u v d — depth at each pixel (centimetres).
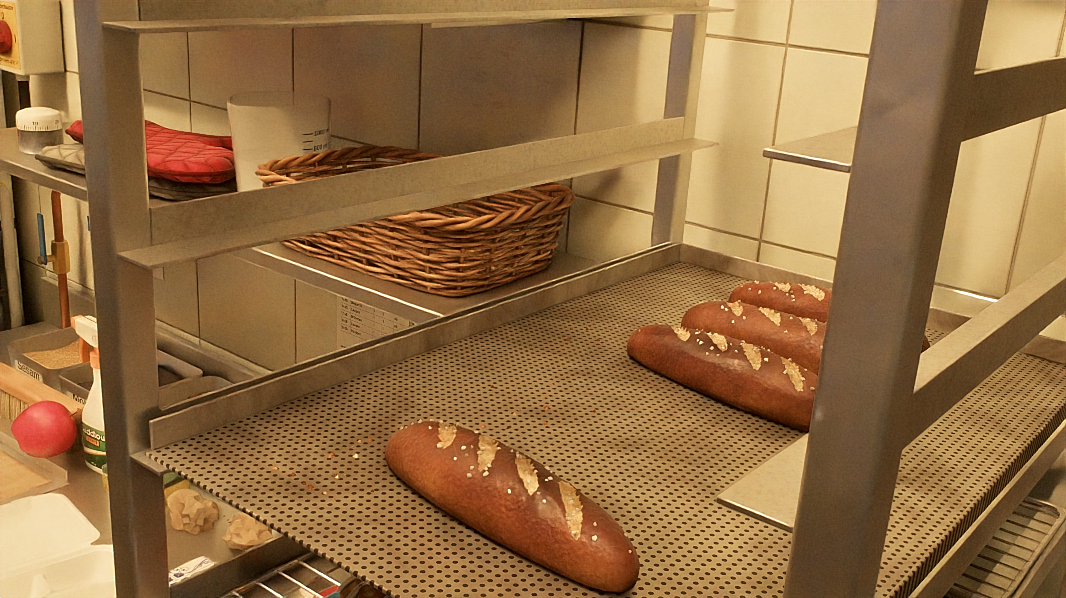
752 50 110.1
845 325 34.1
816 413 35.4
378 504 60.6
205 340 183.9
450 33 134.7
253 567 75.1
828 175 107.9
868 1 101.7
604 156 95.3
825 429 35.3
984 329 58.0
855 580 36.0
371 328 155.9
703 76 114.2
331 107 151.2
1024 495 67.3
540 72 127.4
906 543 60.4
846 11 103.2
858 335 33.9
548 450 68.2
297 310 166.0
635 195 122.8
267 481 62.3
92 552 135.1
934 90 30.8
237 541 140.2
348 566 54.7
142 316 63.1
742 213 114.8
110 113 58.3
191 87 170.5
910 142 31.6
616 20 119.4
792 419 72.9
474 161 82.5
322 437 67.9
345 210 72.5
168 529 146.5
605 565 53.4
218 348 181.7
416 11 73.9
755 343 83.8
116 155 59.2
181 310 186.1
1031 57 94.0
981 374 51.1
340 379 75.8
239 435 67.4
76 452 165.0
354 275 117.0
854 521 35.4
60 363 186.4
